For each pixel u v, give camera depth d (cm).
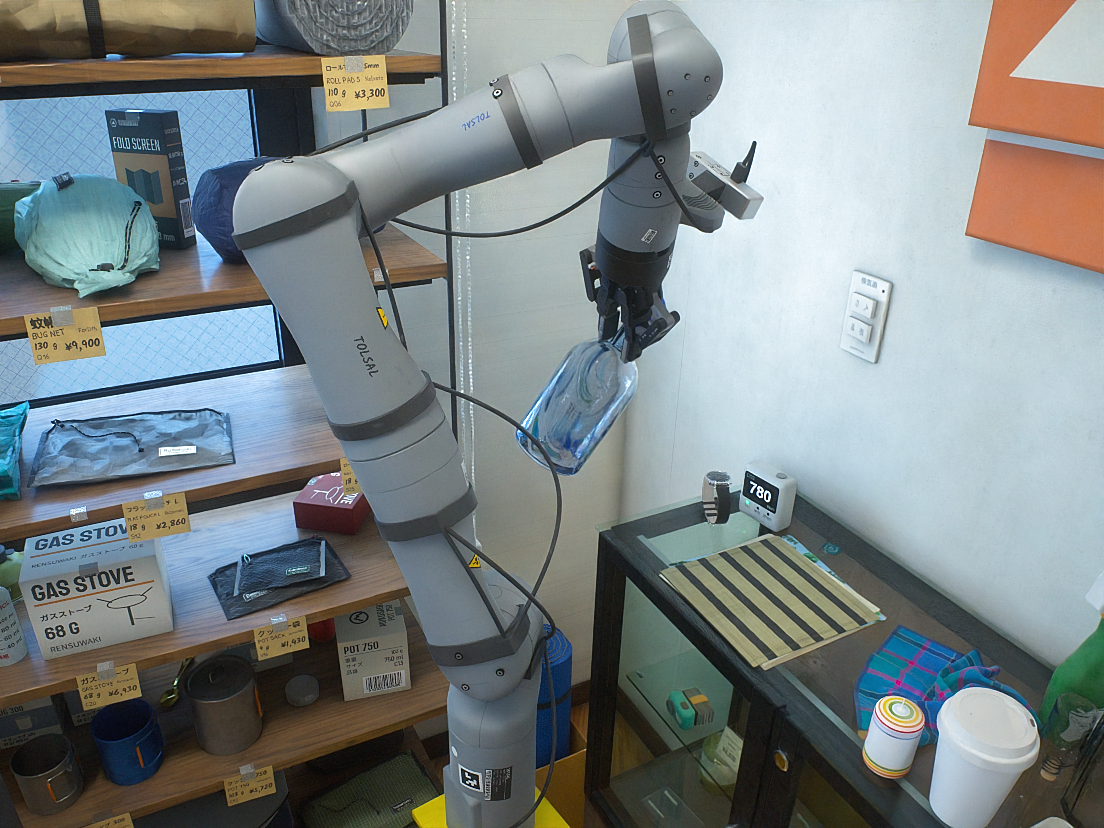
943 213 104.2
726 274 144.9
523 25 139.3
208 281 95.0
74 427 107.3
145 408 119.2
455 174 66.1
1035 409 97.9
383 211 69.3
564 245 160.2
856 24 110.2
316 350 65.0
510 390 167.8
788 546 121.8
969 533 109.6
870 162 112.8
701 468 162.7
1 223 99.9
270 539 130.5
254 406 120.7
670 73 61.3
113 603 105.4
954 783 77.0
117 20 80.5
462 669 76.3
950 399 108.6
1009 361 99.8
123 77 79.6
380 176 67.6
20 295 89.5
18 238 96.1
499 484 176.0
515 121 62.5
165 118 100.3
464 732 82.3
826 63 116.1
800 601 110.4
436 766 197.2
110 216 94.6
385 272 71.2
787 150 126.3
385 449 67.8
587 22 144.3
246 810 136.1
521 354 165.6
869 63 109.6
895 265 112.5
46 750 116.5
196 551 127.1
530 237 156.1
